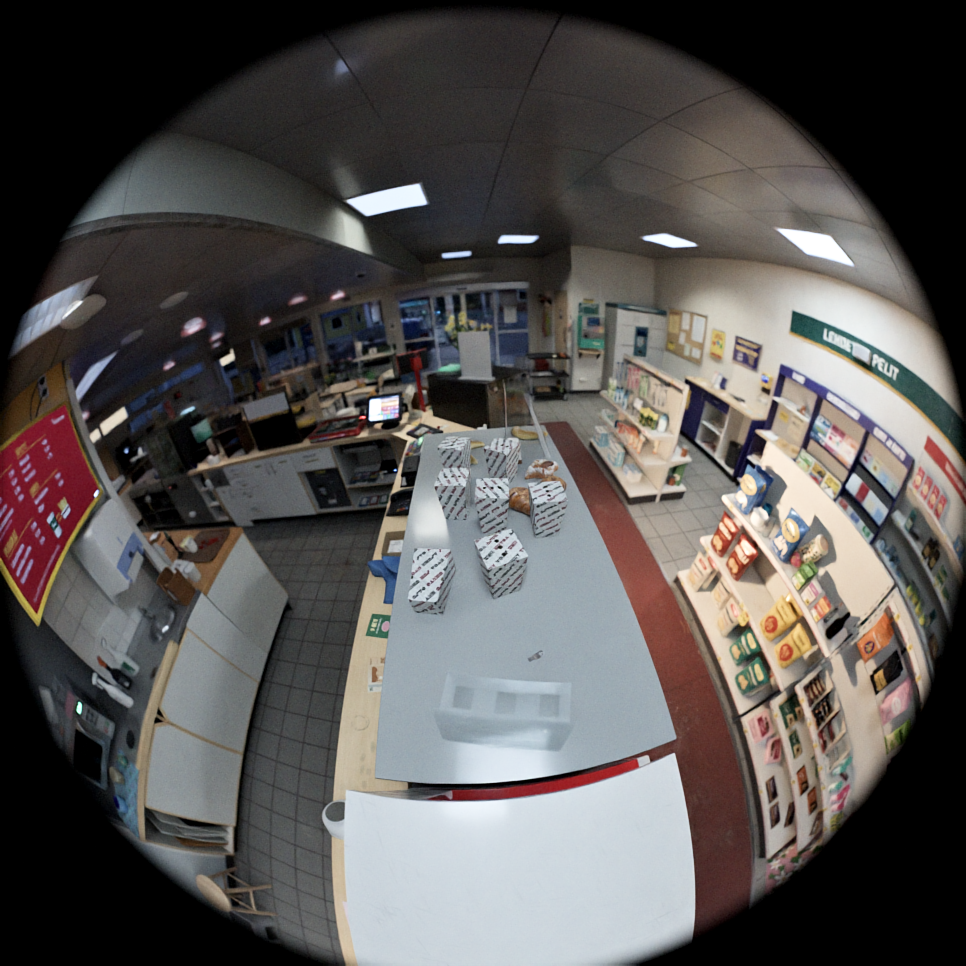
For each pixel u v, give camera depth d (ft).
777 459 3.964
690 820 2.095
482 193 5.316
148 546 3.306
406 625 2.328
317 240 3.832
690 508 8.946
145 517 9.472
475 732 1.604
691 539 7.841
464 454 3.748
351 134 1.717
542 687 1.833
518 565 2.259
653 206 4.645
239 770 2.892
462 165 3.546
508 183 4.625
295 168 2.106
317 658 5.823
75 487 1.334
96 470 2.020
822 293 3.272
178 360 12.267
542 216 7.497
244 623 4.934
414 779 1.322
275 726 4.259
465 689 1.870
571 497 3.509
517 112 1.648
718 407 10.012
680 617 5.918
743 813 1.579
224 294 4.619
